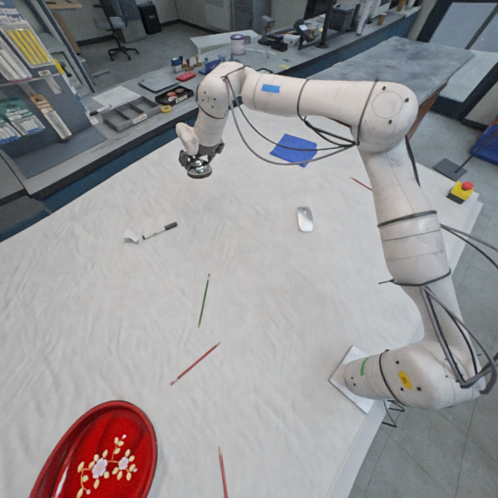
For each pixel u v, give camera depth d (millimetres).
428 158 2520
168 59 3998
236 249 823
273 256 811
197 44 2307
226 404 576
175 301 722
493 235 1952
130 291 735
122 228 866
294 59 1690
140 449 510
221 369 622
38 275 757
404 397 364
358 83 335
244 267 788
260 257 808
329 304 723
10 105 844
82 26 4214
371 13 2295
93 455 505
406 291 366
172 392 587
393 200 357
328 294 740
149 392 585
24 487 498
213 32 4775
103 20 3709
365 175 1037
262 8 3571
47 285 738
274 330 681
